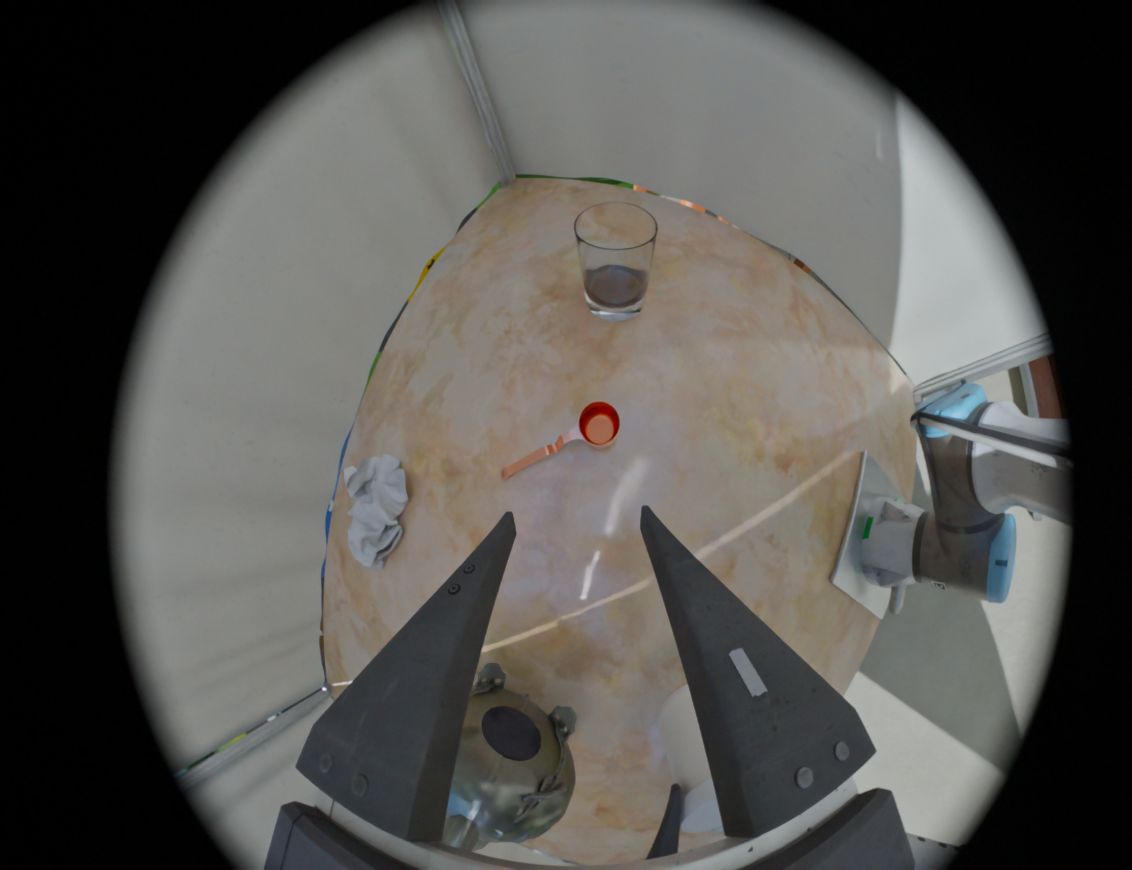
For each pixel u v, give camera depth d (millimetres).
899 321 156
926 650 233
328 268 141
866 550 212
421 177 159
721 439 254
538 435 272
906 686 251
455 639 57
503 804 107
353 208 116
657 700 259
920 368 175
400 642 52
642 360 262
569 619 269
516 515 274
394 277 246
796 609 244
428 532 285
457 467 281
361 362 277
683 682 257
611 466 265
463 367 281
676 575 76
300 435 214
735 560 253
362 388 295
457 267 286
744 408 251
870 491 221
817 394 240
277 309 104
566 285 270
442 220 246
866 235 109
